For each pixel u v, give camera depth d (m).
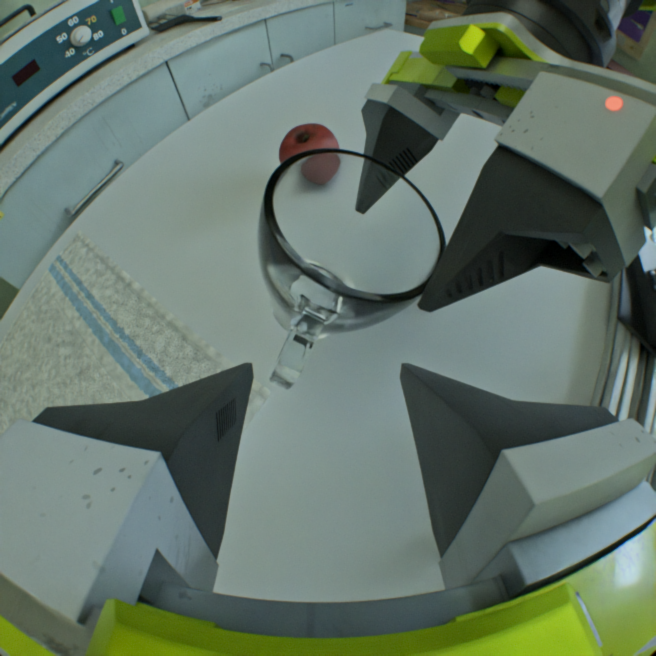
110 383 0.233
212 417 0.060
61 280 0.283
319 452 0.212
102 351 0.245
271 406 0.227
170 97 0.411
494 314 0.247
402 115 0.124
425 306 0.103
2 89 0.180
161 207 0.316
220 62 0.434
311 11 0.476
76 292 0.274
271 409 0.226
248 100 0.406
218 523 0.056
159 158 0.359
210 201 0.312
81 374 0.237
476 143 0.342
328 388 0.230
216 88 0.476
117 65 0.294
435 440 0.065
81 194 0.385
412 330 0.245
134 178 0.347
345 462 0.209
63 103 0.264
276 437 0.218
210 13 0.390
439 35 0.069
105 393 0.229
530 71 0.052
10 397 0.227
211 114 0.397
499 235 0.068
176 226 0.301
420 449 0.075
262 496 0.201
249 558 0.181
